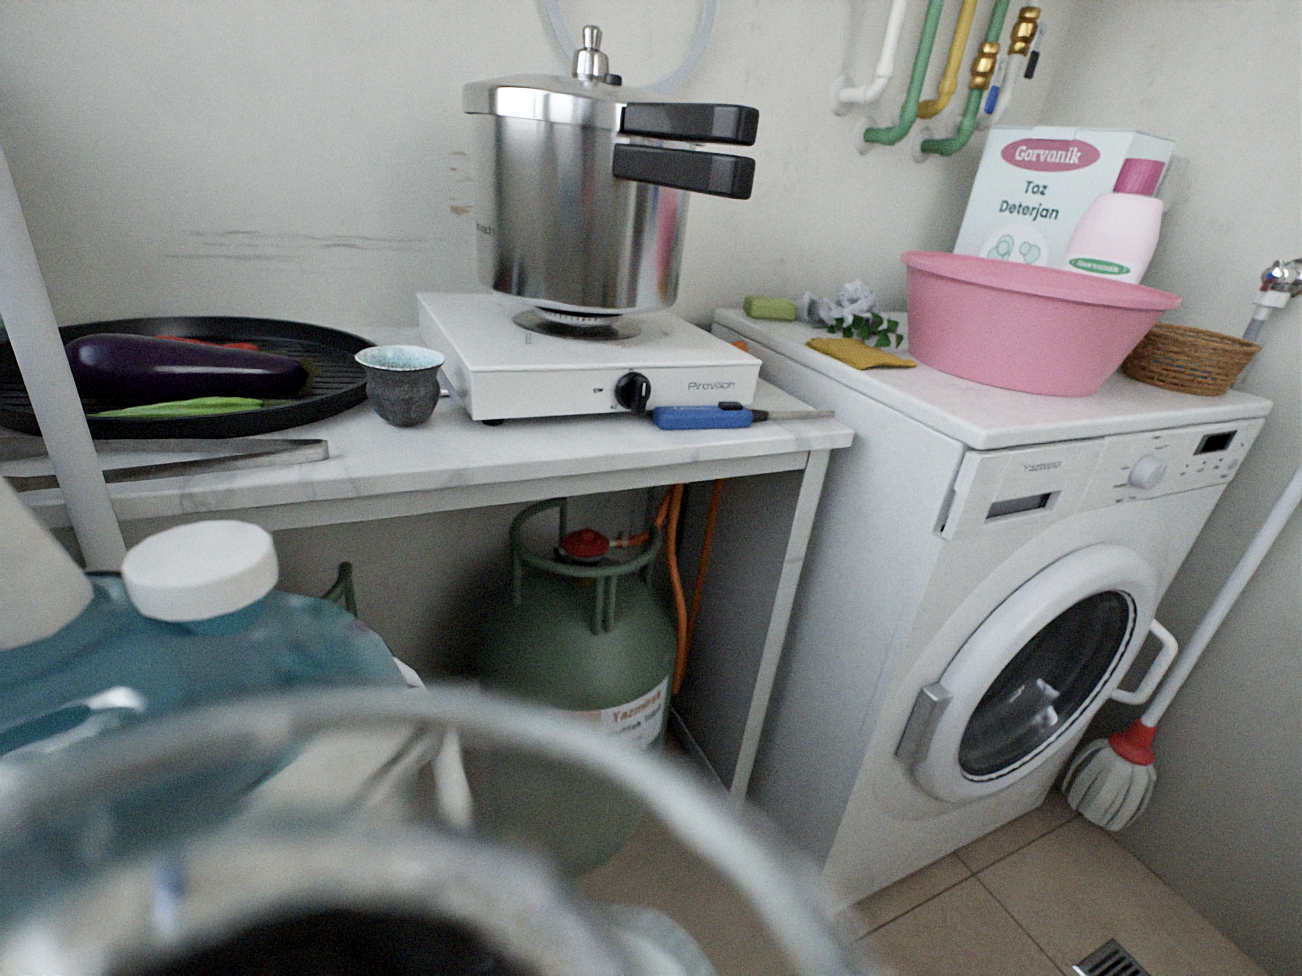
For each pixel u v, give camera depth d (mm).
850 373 763
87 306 719
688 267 1027
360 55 726
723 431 673
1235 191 969
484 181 617
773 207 1046
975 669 783
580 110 547
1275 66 913
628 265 629
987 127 1077
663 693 954
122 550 432
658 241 639
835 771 881
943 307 766
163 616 136
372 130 762
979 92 1011
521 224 606
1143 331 734
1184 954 1067
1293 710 985
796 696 940
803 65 960
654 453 613
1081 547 825
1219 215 990
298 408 549
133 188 692
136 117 668
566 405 622
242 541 149
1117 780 1124
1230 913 1094
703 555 1094
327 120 739
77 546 448
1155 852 1189
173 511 449
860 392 754
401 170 793
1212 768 1091
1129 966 1039
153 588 133
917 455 690
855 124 1043
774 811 1032
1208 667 1077
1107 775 1139
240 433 524
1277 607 987
